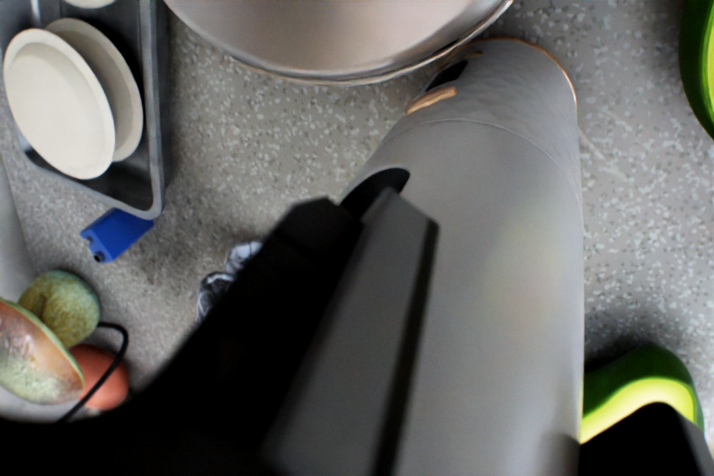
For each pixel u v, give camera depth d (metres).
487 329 0.061
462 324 0.060
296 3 0.137
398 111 0.224
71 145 0.243
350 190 0.102
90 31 0.236
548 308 0.071
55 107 0.229
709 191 0.193
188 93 0.258
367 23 0.134
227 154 0.273
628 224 0.215
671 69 0.172
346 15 0.134
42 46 0.221
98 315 0.420
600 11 0.170
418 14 0.128
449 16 0.125
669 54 0.169
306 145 0.252
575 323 0.078
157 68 0.233
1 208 0.408
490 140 0.103
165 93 0.251
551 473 0.053
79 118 0.232
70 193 0.349
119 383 0.455
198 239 0.325
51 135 0.242
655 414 0.059
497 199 0.085
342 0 0.132
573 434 0.062
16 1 0.241
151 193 0.291
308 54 0.145
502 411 0.053
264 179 0.275
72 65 0.222
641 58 0.174
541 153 0.108
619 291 0.237
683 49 0.137
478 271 0.069
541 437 0.054
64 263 0.414
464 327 0.060
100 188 0.290
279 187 0.274
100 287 0.413
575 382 0.069
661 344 0.246
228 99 0.252
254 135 0.259
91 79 0.225
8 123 0.330
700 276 0.216
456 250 0.072
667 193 0.200
